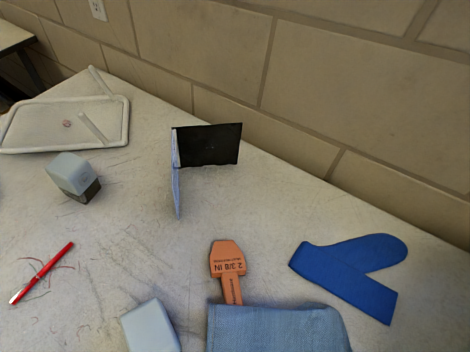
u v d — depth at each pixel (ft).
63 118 2.516
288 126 1.946
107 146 2.195
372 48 1.308
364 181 1.816
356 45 1.344
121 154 2.184
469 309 1.363
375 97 1.440
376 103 1.456
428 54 1.189
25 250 1.722
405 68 1.273
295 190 1.864
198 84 2.293
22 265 1.662
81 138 2.256
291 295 1.457
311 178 1.917
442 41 1.129
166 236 1.717
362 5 1.228
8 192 2.020
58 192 1.989
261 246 1.636
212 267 1.490
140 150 2.197
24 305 1.517
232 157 1.978
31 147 2.149
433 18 1.103
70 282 1.579
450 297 1.401
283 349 1.260
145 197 1.911
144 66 2.633
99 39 2.849
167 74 2.478
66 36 3.298
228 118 2.310
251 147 2.137
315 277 1.478
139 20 2.257
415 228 1.641
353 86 1.477
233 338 1.275
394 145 1.536
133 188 1.967
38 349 1.380
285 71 1.685
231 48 1.838
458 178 1.427
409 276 1.477
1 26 3.905
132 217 1.819
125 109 2.449
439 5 1.068
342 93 1.541
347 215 1.724
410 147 1.486
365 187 1.842
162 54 2.341
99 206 1.890
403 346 1.288
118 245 1.701
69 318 1.460
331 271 1.492
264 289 1.485
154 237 1.718
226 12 1.691
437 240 1.588
